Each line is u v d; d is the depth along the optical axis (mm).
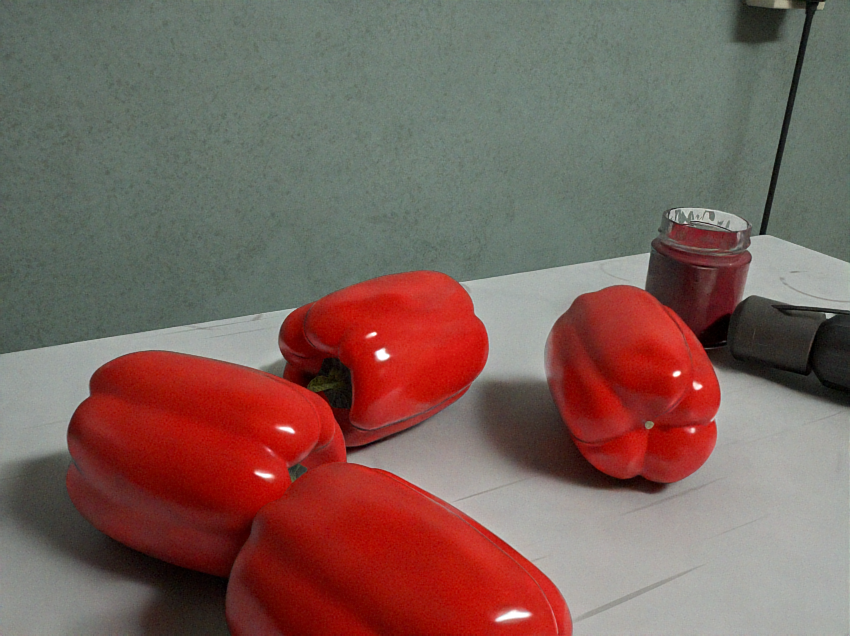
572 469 465
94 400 362
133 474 339
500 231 890
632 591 378
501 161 860
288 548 279
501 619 250
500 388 546
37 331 682
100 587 358
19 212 644
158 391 352
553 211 918
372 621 256
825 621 369
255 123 715
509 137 855
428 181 823
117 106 654
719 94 987
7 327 669
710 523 429
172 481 332
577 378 437
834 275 796
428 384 451
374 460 460
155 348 564
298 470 371
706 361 441
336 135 757
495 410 519
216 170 712
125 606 349
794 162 1101
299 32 707
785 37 1011
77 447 355
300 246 776
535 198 899
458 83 803
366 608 258
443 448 476
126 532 351
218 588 363
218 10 668
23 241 653
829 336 552
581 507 434
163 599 354
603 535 414
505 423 506
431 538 268
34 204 648
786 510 443
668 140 970
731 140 1025
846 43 1072
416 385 445
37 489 417
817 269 809
